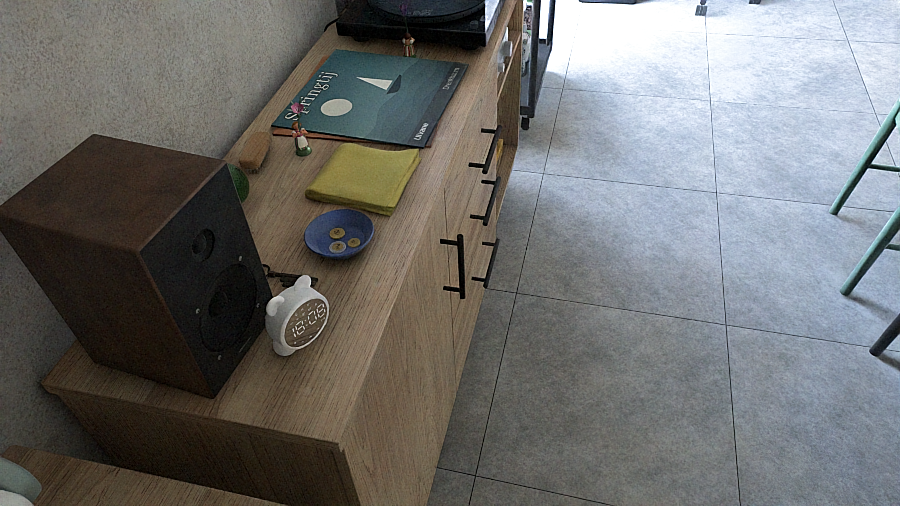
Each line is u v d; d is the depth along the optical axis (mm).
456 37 1449
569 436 1663
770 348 1829
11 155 847
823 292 1966
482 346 1877
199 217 737
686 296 1977
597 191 2348
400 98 1332
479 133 1451
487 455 1635
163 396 853
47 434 971
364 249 1033
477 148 1452
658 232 2182
